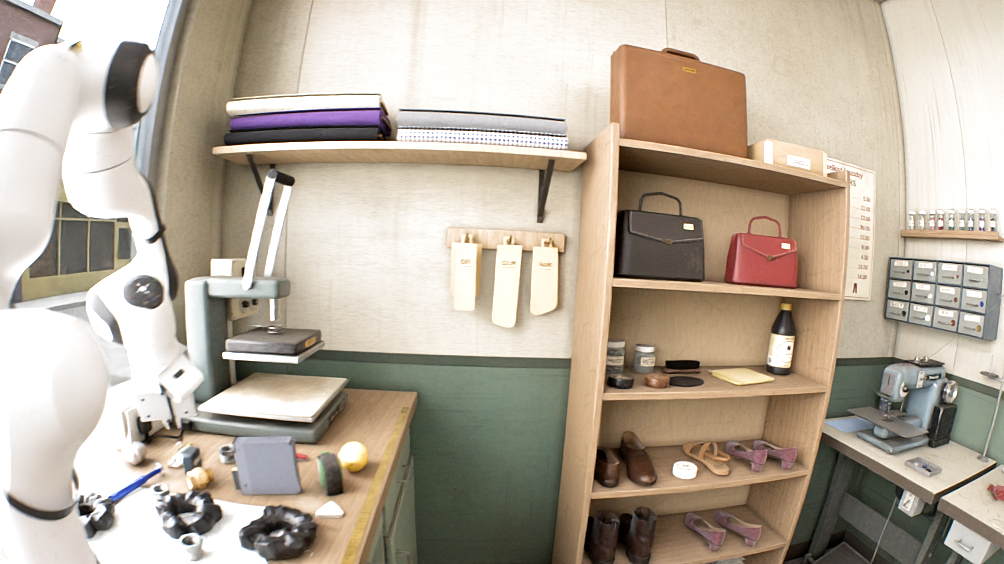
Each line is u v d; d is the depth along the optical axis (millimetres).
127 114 325
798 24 1351
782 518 1340
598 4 1285
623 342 1325
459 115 1122
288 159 1202
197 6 874
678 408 1487
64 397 201
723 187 1397
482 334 1400
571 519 1292
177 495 587
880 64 1406
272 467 696
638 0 1294
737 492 1569
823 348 1246
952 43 999
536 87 1310
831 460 1624
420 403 1411
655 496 1529
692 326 1451
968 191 1127
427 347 1389
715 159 1081
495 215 1354
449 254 1357
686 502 1548
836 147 1433
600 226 1146
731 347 1477
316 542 592
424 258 1351
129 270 562
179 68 898
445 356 1396
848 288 1505
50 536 195
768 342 1491
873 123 1437
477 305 1386
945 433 1151
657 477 1263
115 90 295
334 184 1293
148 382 566
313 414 927
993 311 991
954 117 1126
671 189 1381
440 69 1274
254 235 938
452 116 1119
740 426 1526
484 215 1351
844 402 1588
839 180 1125
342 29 1222
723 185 1396
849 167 1439
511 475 1475
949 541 747
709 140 1163
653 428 1488
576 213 1376
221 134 1186
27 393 178
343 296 1343
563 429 1469
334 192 1297
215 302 992
